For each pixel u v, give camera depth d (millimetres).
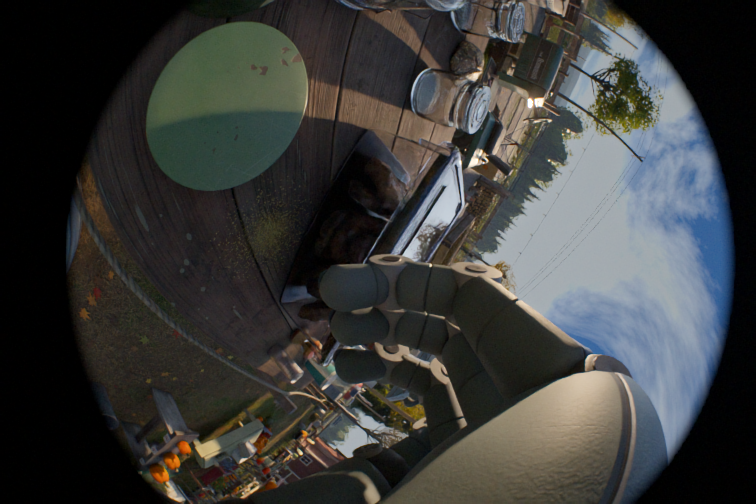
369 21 101
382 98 209
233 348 237
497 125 1619
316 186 231
